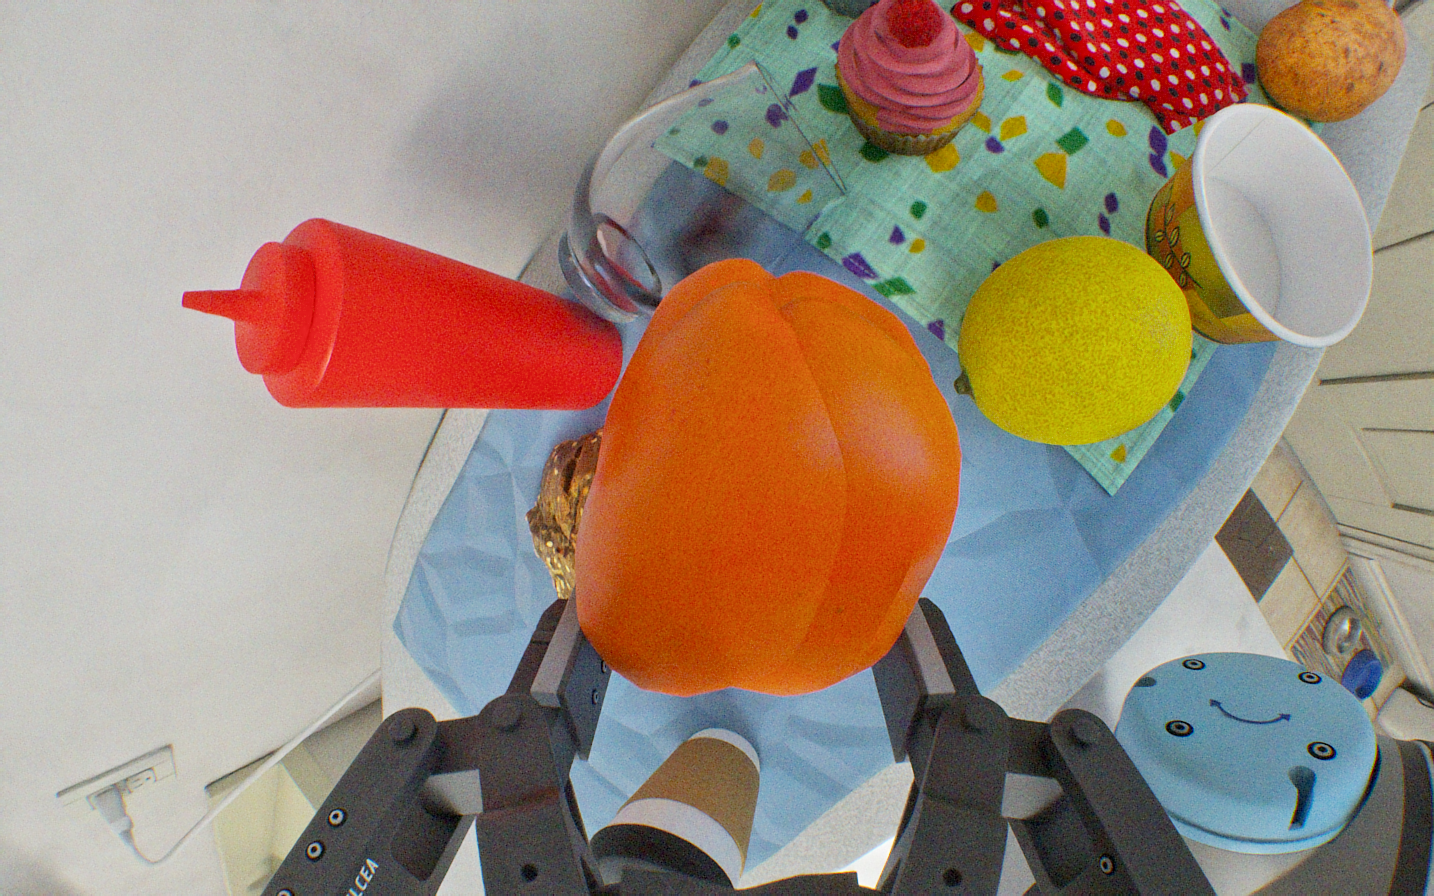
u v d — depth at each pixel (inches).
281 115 5.00
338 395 4.64
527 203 10.83
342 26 4.69
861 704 9.07
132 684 7.75
